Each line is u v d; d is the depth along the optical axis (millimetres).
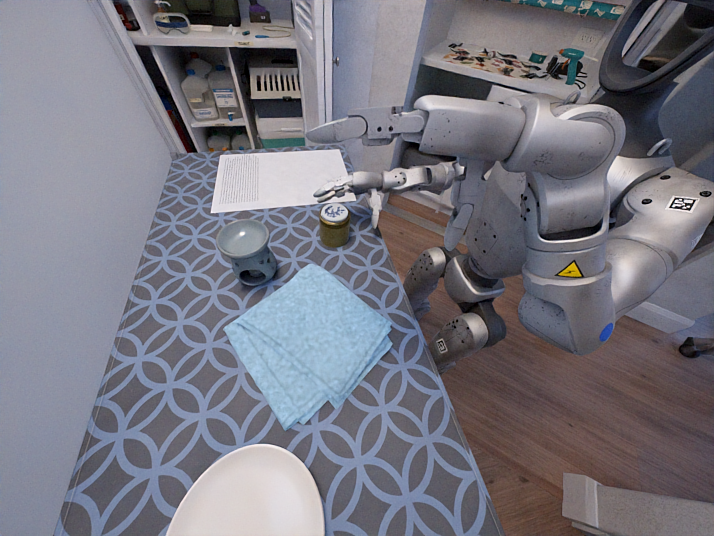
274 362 445
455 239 255
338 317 493
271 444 390
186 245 610
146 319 494
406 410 431
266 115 1661
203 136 1762
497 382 1213
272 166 829
